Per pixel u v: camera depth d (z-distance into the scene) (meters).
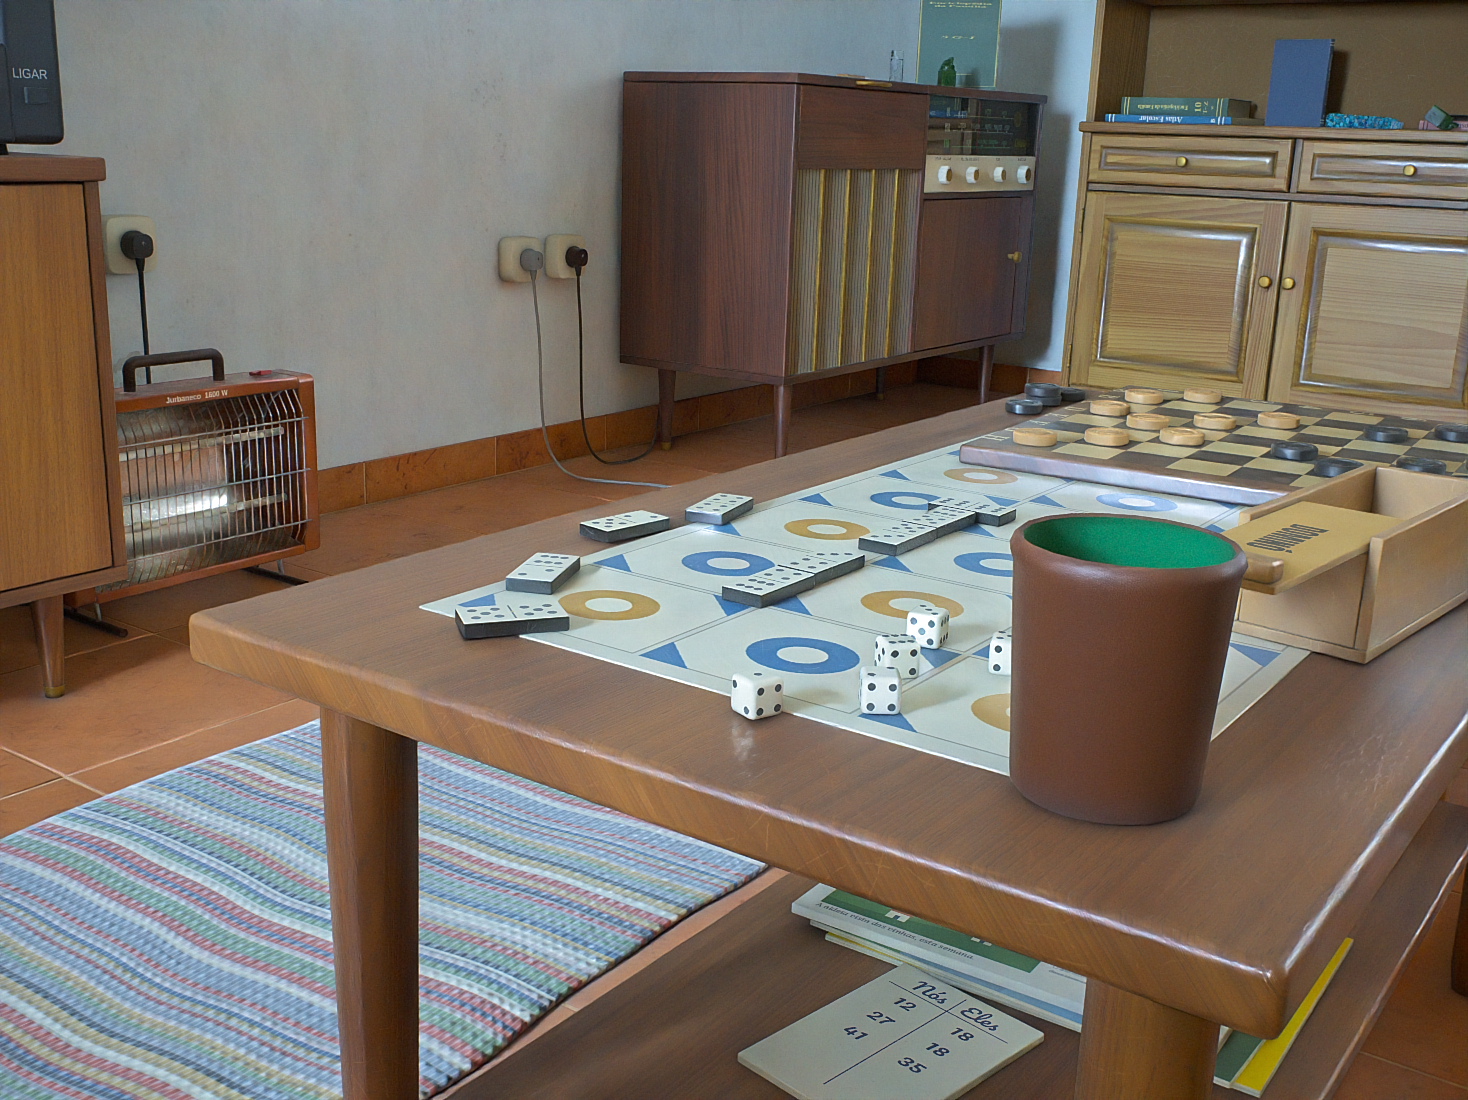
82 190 1.665
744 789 0.534
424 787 1.589
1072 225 4.011
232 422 2.224
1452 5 3.371
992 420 1.252
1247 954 0.436
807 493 0.972
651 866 1.431
